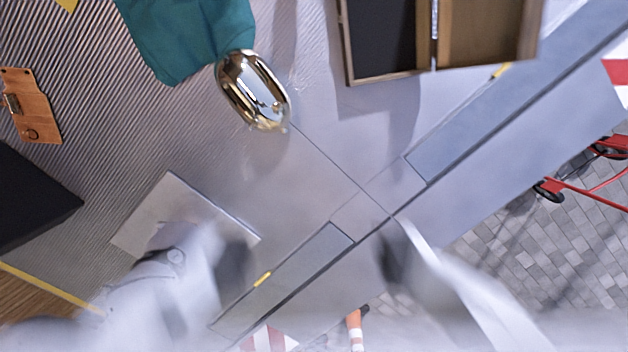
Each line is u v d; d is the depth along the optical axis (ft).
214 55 1.609
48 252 2.270
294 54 1.673
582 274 6.452
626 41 1.698
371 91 1.783
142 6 1.472
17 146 1.870
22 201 1.723
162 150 1.914
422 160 2.014
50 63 1.652
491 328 0.166
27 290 4.106
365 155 1.979
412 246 0.256
